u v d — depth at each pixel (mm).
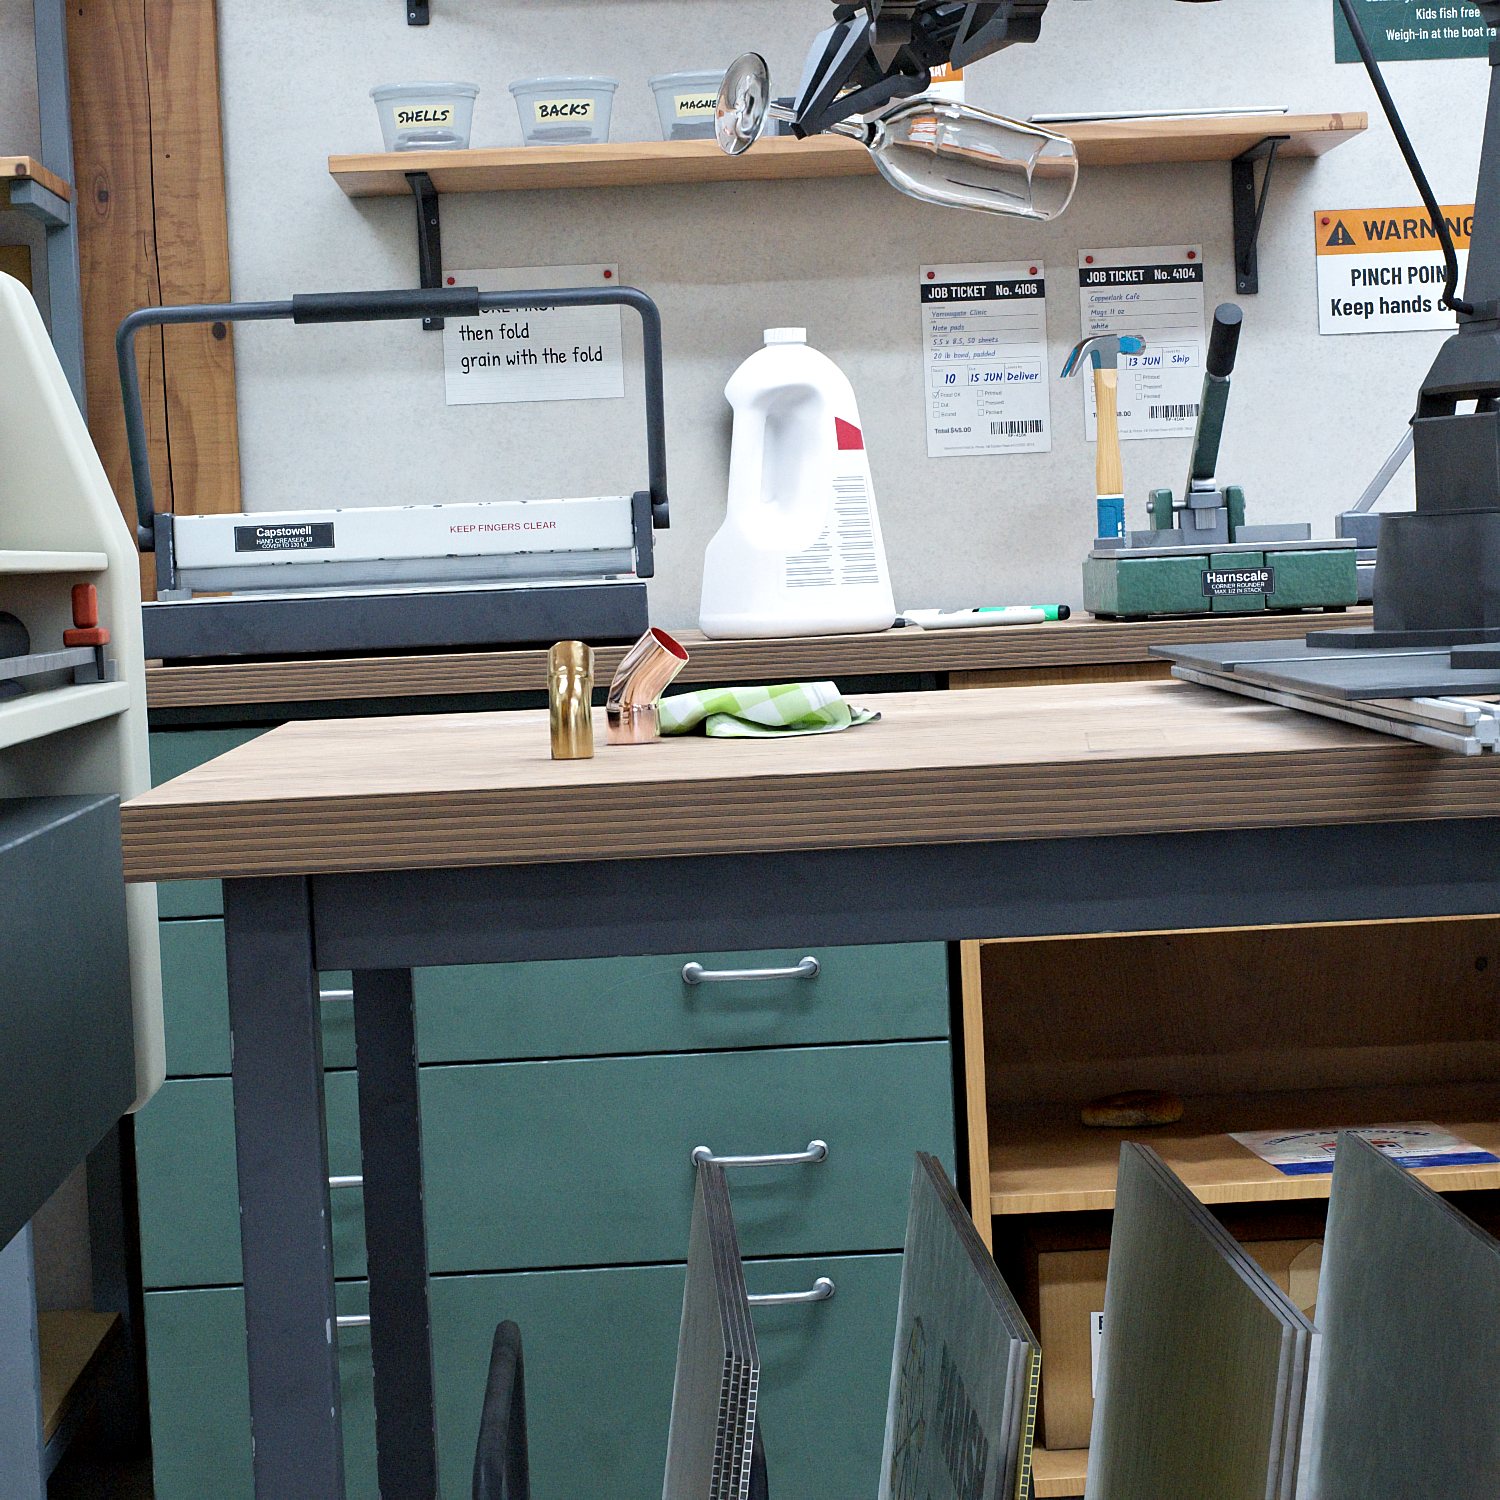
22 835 2152
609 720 2067
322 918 1773
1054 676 3568
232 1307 3570
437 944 1776
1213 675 2454
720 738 2087
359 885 1773
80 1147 2292
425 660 3527
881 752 1867
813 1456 3596
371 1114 2553
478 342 4249
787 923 1781
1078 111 4261
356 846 1724
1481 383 2335
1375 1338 2343
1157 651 2494
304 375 4245
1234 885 1787
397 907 1774
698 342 4259
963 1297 2135
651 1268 3582
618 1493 3592
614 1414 3588
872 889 1781
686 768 1804
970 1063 3583
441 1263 3575
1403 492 4295
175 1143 3561
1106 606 3667
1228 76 4265
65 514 2541
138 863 1721
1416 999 4204
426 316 3682
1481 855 1791
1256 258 4272
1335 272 4278
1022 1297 3850
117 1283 4217
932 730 2067
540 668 3531
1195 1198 2278
